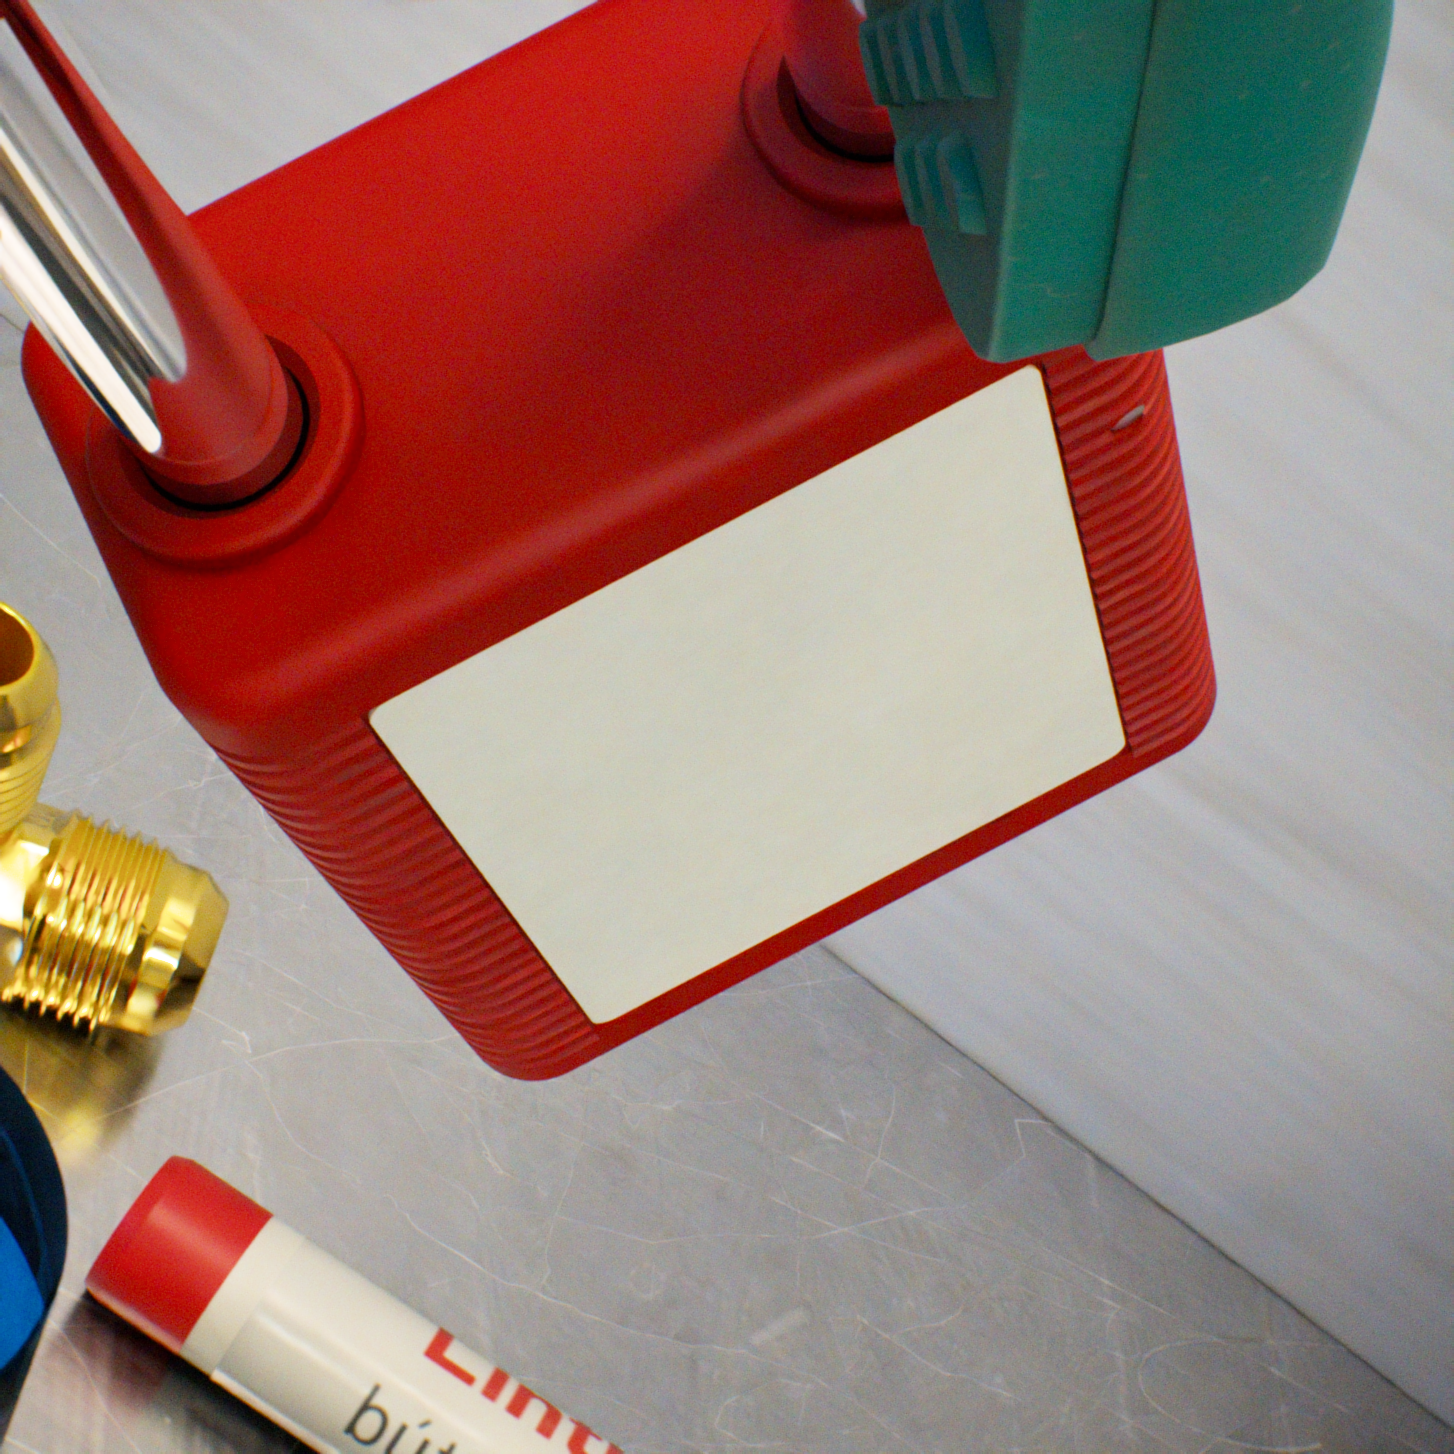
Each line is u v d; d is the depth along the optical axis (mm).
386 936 143
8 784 357
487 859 138
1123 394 129
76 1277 364
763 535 126
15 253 106
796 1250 407
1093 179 94
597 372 122
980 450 128
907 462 126
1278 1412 423
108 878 371
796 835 149
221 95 424
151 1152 378
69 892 369
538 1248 391
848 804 149
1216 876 413
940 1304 411
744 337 122
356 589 121
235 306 116
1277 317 374
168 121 430
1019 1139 434
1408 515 378
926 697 144
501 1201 394
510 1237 391
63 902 369
